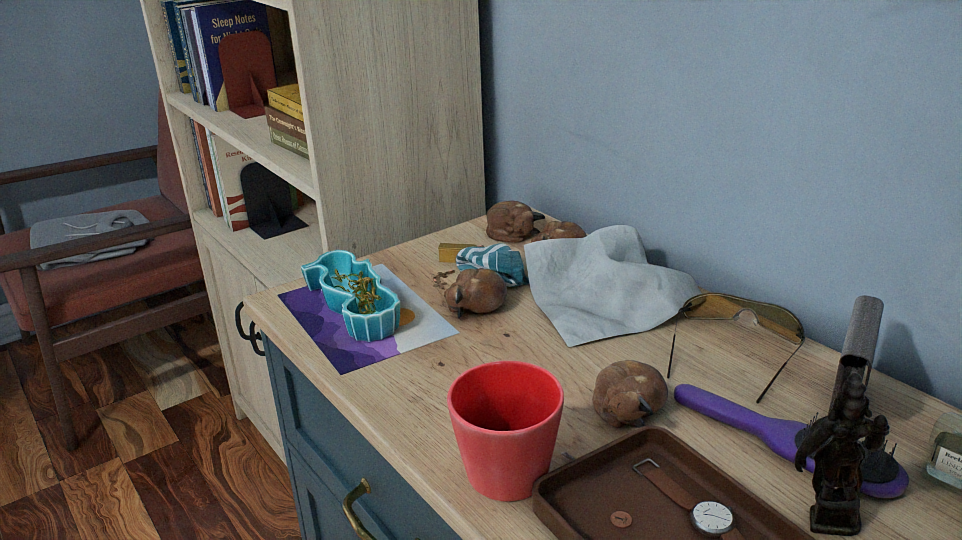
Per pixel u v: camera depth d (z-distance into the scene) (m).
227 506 1.938
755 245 1.016
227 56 1.607
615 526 0.699
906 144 0.819
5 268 1.863
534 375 0.760
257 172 1.789
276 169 1.358
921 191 0.822
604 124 1.171
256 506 1.934
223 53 1.600
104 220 2.322
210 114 1.632
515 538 0.696
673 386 0.880
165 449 2.134
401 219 1.337
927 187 0.815
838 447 0.656
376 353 0.958
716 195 1.042
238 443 2.144
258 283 1.650
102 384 2.411
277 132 1.425
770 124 0.943
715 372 0.900
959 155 0.780
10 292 2.098
